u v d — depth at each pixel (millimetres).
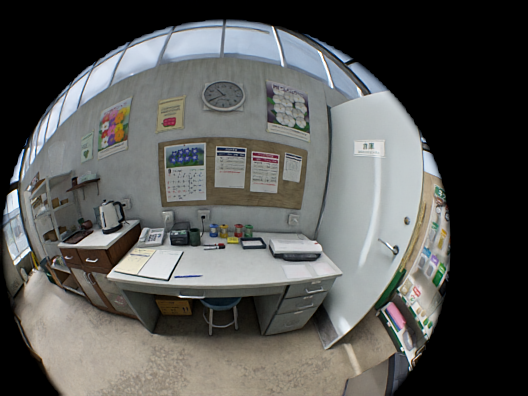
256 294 656
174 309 1109
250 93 567
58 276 928
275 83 491
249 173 877
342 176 719
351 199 672
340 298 757
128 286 610
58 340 386
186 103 594
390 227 363
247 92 562
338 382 430
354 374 415
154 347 825
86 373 333
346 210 740
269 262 747
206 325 1086
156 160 798
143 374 585
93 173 740
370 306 454
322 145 749
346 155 610
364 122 304
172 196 929
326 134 691
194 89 531
